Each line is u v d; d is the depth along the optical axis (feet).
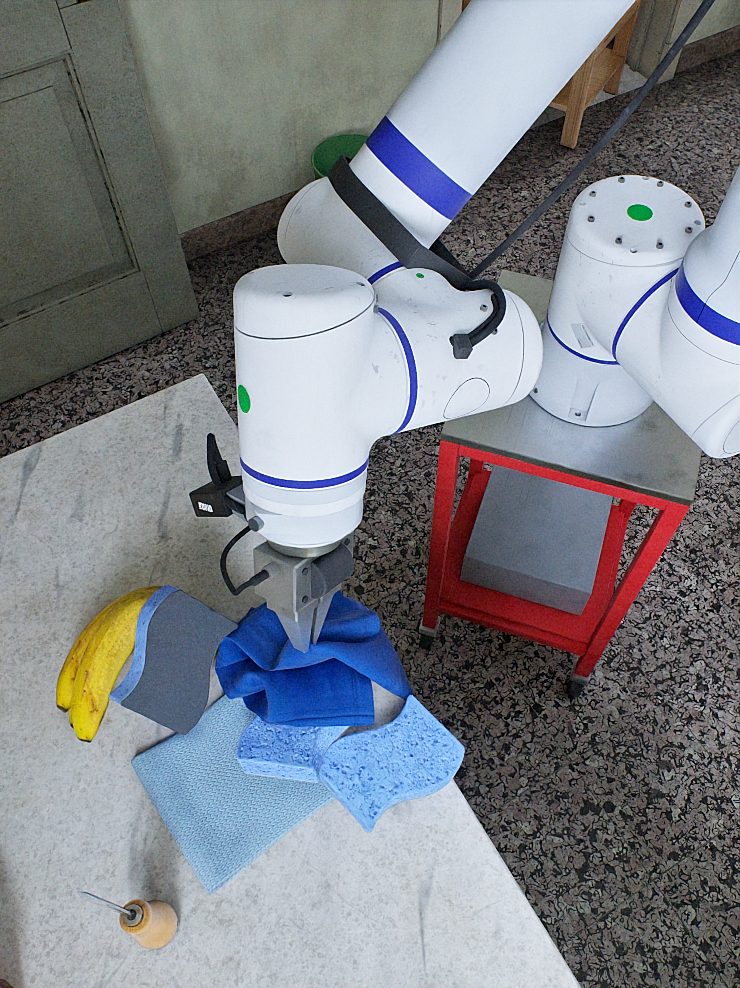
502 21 1.998
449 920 2.345
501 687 5.684
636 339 3.107
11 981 2.279
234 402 7.073
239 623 2.669
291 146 7.669
